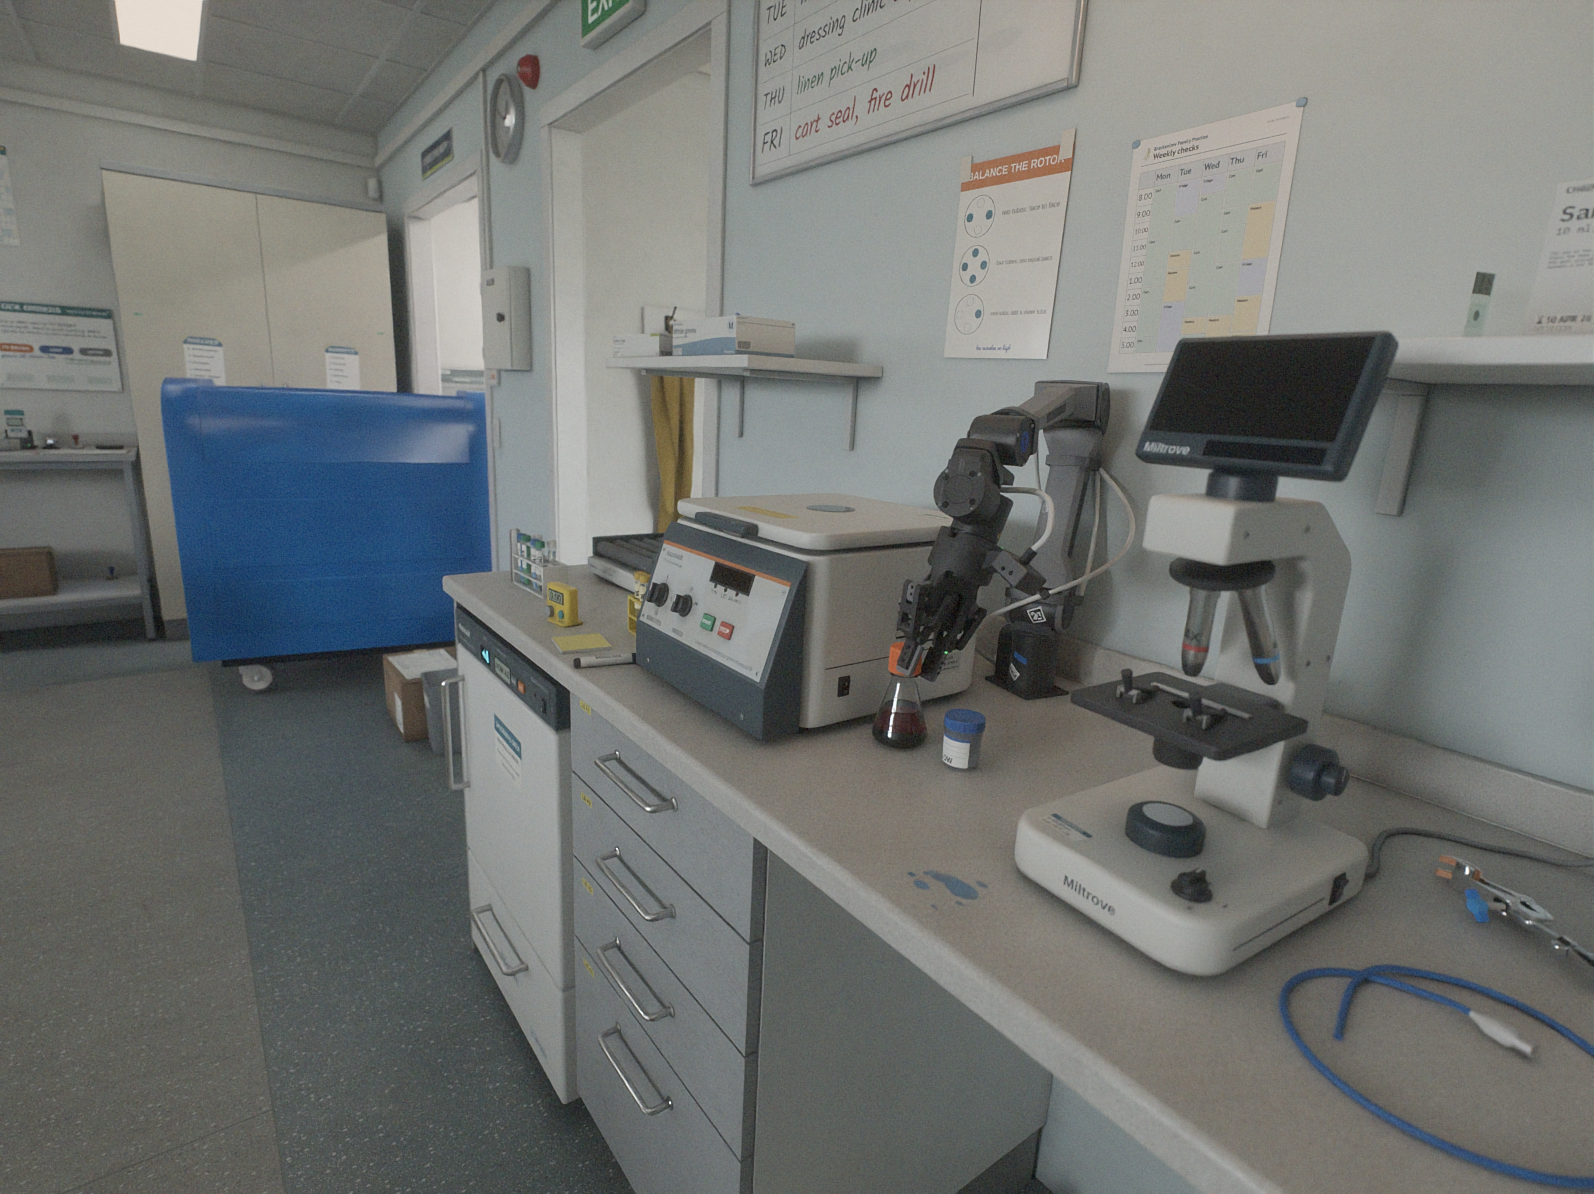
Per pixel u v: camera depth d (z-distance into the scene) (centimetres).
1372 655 93.3
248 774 271.2
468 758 173.3
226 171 416.5
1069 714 109.6
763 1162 97.1
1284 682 68.0
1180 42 103.4
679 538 112.7
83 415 404.1
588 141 278.8
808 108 160.7
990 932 63.2
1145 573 114.5
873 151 148.4
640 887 109.8
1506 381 76.7
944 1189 123.6
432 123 365.0
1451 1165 45.0
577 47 240.7
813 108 159.5
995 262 129.1
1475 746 86.6
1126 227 111.5
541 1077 157.8
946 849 74.7
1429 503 87.6
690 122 298.6
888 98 143.5
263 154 423.8
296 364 401.7
